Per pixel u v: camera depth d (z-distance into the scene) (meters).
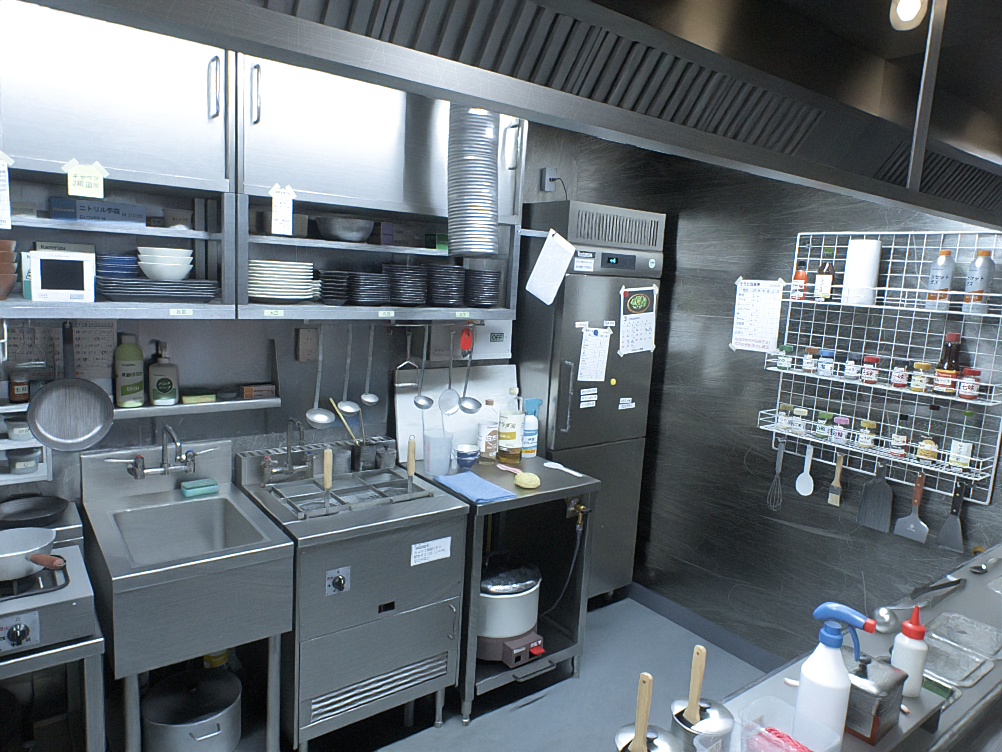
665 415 3.274
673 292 3.203
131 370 2.088
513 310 2.602
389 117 2.181
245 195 1.945
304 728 2.059
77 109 1.699
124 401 2.095
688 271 3.130
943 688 1.383
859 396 2.539
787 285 2.747
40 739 2.045
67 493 2.114
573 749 2.368
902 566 2.445
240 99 1.898
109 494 2.159
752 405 2.897
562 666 2.865
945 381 2.210
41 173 1.702
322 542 1.987
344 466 2.511
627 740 1.035
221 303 2.013
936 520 2.349
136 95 1.771
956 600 1.772
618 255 2.989
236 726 2.019
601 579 3.277
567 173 3.634
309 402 2.549
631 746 1.024
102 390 1.861
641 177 3.327
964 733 1.239
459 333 2.733
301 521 2.069
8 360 1.968
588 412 3.041
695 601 3.181
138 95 1.774
